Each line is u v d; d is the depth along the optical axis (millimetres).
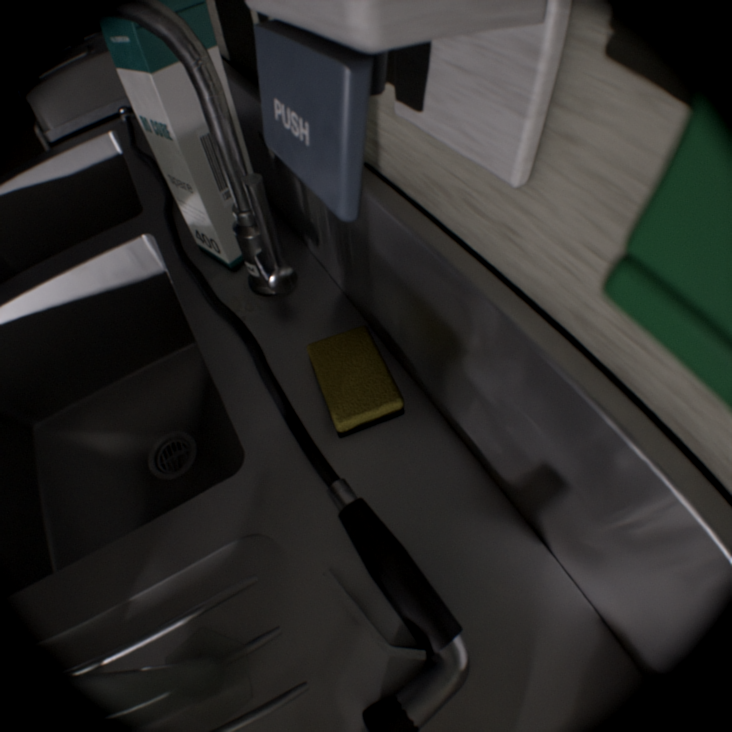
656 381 167
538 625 266
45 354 593
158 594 297
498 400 261
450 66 168
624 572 215
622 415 176
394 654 244
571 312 196
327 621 278
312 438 360
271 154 450
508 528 307
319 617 280
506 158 170
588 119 137
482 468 336
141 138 743
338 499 306
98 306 591
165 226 558
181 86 317
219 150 327
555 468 236
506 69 144
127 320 641
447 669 234
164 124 336
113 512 584
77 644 273
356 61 109
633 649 239
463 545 302
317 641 275
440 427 359
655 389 169
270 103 162
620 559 214
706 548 149
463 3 98
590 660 249
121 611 289
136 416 679
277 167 456
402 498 326
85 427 671
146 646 274
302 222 475
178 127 337
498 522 310
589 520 227
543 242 191
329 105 122
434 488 329
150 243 565
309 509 325
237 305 458
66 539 560
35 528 544
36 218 819
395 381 389
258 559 310
